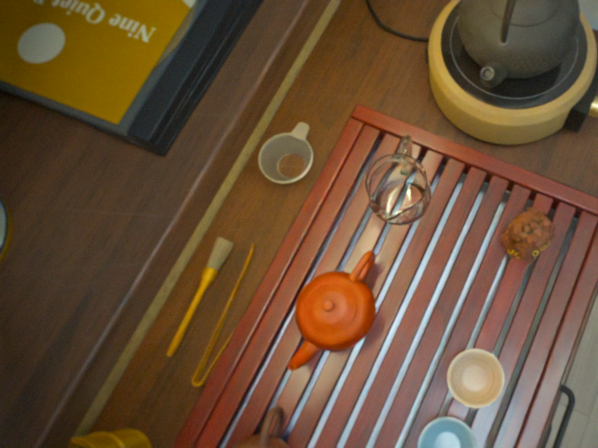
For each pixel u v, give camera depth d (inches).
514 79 27.44
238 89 11.92
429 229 25.96
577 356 54.38
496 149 30.27
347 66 31.91
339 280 23.55
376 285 25.20
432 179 26.77
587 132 30.51
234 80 11.98
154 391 26.67
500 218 26.15
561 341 24.17
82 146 11.55
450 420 22.27
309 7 12.70
